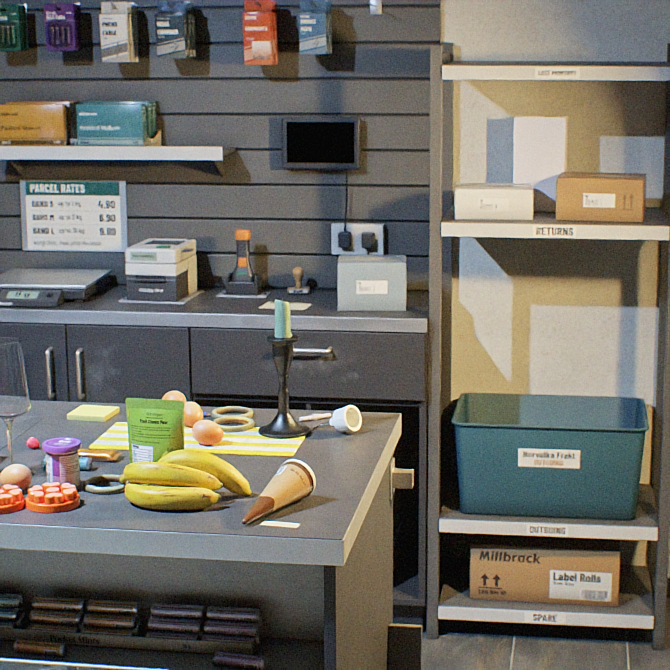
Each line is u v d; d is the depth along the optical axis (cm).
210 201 433.7
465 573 432.3
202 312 401.1
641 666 392.0
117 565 247.8
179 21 407.8
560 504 401.9
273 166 428.8
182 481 233.8
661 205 416.6
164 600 247.7
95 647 242.2
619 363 427.2
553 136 403.1
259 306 408.9
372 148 423.5
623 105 412.7
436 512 403.6
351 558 238.9
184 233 436.8
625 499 398.8
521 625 419.8
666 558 396.5
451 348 431.3
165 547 224.8
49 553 249.2
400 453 436.4
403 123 420.8
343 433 276.6
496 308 429.5
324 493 241.8
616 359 427.1
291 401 402.8
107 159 418.4
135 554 225.8
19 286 415.0
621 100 412.5
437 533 404.8
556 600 408.9
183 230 436.7
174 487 233.6
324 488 244.4
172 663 236.1
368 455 262.6
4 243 445.9
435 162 385.0
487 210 390.6
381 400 398.9
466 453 402.1
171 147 414.9
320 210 429.3
